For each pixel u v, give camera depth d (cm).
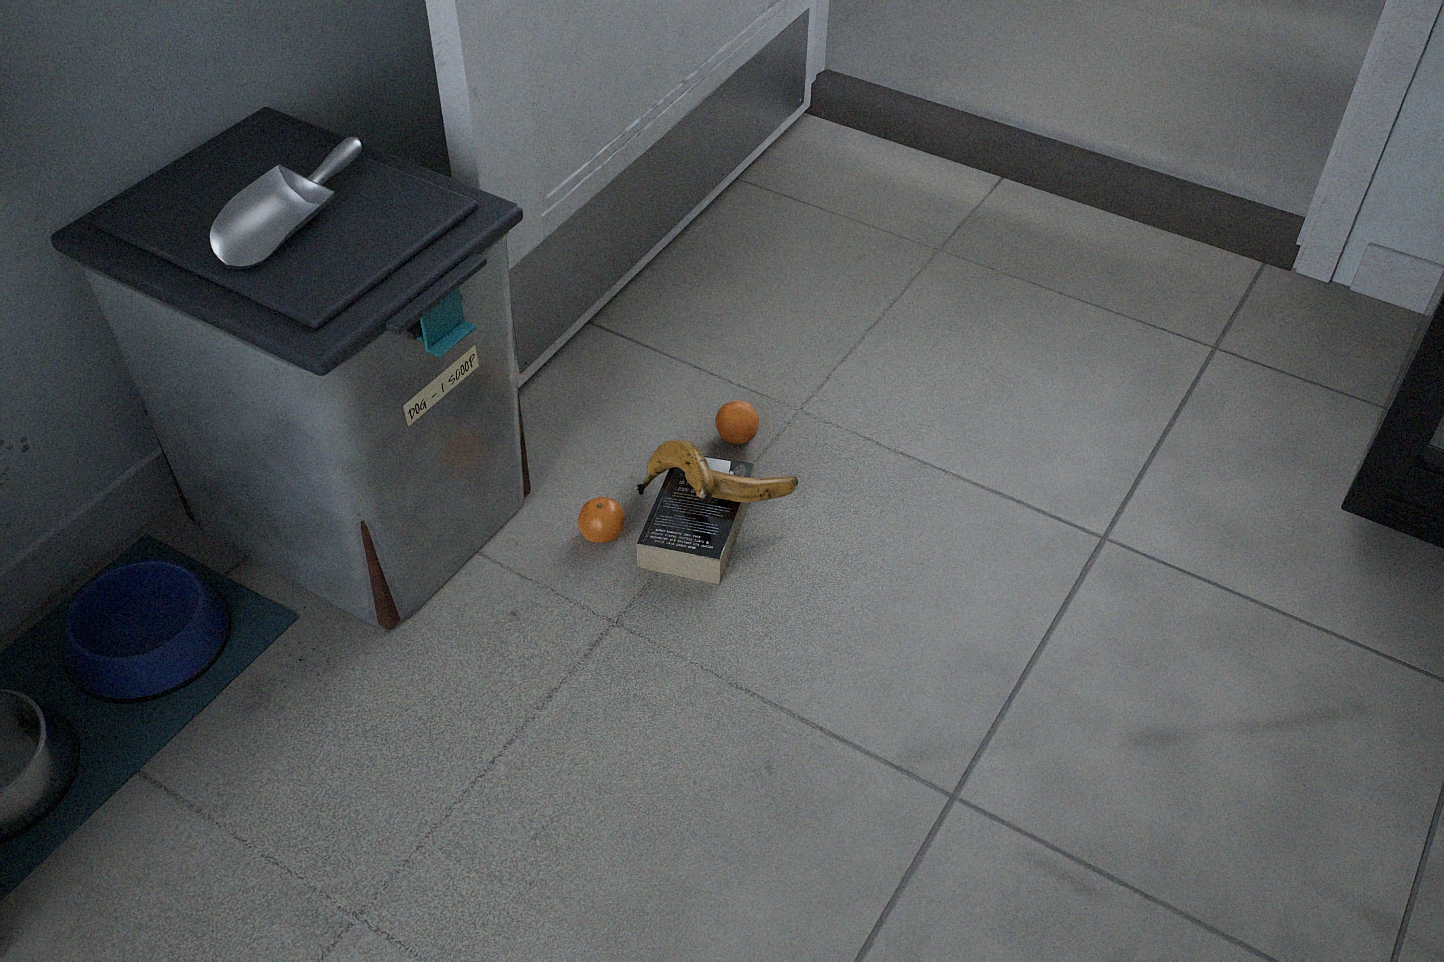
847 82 254.6
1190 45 267.3
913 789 149.9
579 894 140.8
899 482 182.8
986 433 189.6
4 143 139.8
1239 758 153.0
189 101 157.7
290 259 139.7
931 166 236.5
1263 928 138.8
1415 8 183.5
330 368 131.9
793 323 206.2
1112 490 182.1
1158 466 185.4
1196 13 276.4
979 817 147.5
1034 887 141.8
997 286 213.0
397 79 186.0
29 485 159.4
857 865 143.4
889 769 151.6
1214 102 252.3
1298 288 213.2
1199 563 173.2
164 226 143.6
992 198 229.8
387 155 155.6
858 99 250.2
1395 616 167.4
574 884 141.6
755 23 216.4
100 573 170.1
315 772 150.8
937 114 246.8
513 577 170.7
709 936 137.8
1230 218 224.7
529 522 177.2
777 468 184.5
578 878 142.0
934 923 138.9
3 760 150.1
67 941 136.8
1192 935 138.2
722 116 217.3
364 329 134.3
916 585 170.3
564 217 186.8
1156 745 154.1
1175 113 249.3
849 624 165.9
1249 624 166.4
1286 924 139.2
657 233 212.5
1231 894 141.4
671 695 158.3
